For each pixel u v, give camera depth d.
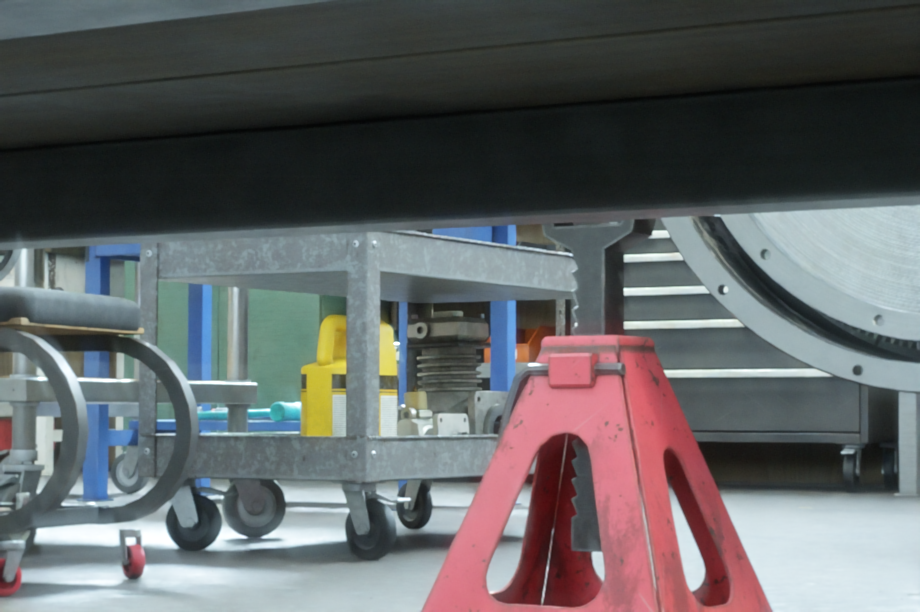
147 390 3.723
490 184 0.735
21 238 0.845
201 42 0.607
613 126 0.712
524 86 0.686
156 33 0.592
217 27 0.583
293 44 0.609
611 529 1.814
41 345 2.795
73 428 2.772
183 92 0.701
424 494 4.424
